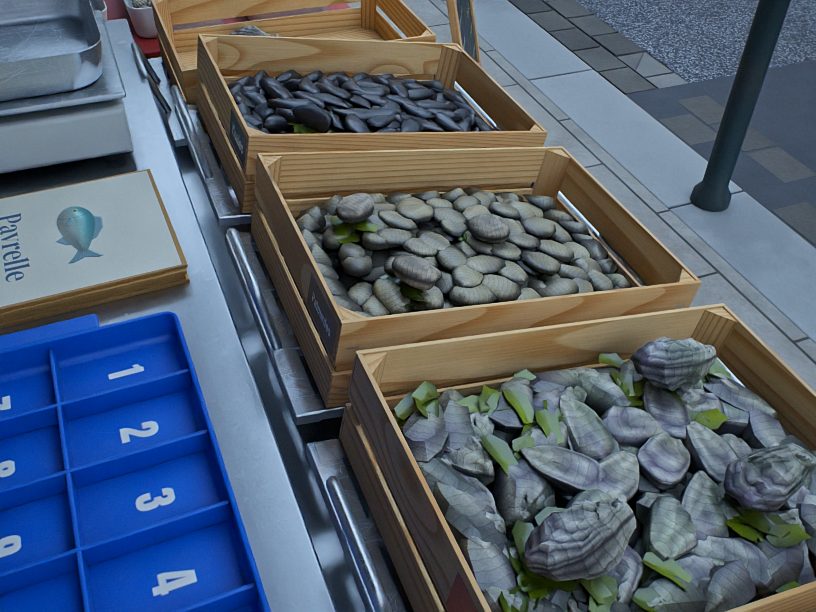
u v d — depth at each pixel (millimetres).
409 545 568
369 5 1436
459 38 2230
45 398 718
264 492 656
